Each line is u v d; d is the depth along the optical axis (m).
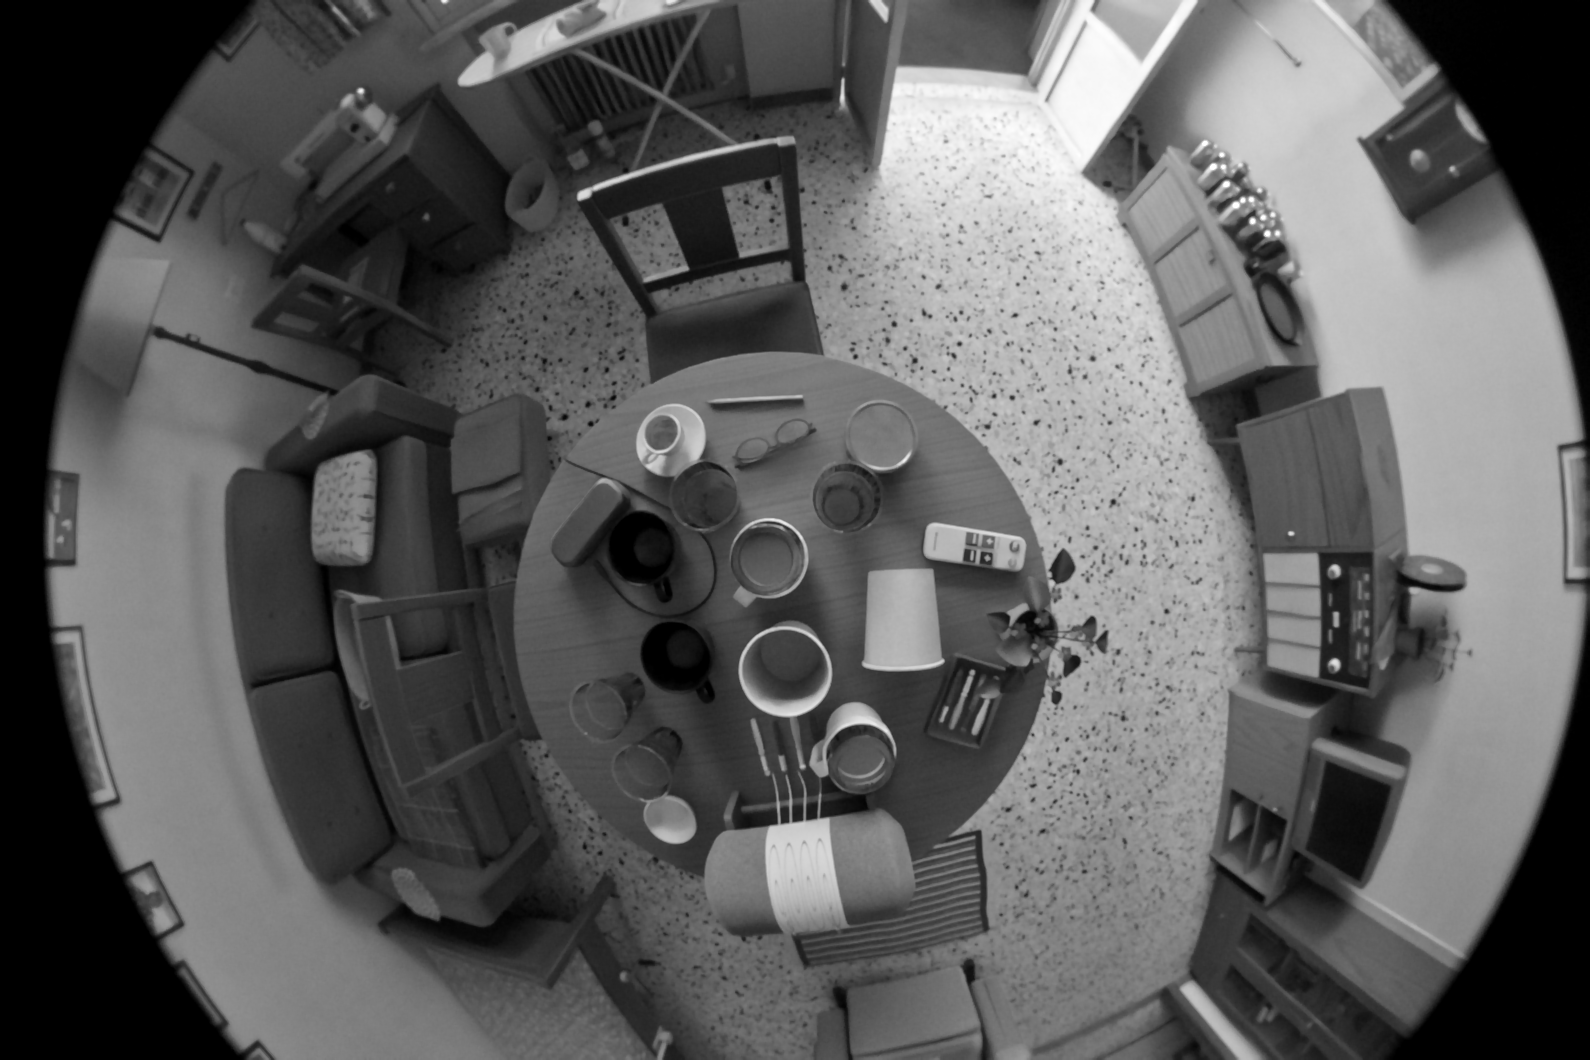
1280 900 0.928
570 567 0.691
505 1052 0.912
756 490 0.695
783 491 0.695
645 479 0.696
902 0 0.702
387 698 0.610
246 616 0.619
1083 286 1.474
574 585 0.690
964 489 0.695
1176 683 1.424
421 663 0.728
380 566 0.986
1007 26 1.544
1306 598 1.002
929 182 1.488
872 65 1.091
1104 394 1.460
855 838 0.523
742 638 0.688
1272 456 1.098
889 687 0.685
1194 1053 1.191
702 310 0.984
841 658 0.687
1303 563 1.011
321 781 0.740
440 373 1.465
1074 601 1.436
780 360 0.702
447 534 1.227
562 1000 0.902
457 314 1.474
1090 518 1.445
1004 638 0.621
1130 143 1.372
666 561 0.682
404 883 0.798
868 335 1.464
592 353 1.464
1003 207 1.485
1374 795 0.548
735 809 0.626
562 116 1.269
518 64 0.624
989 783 0.679
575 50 0.715
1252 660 1.425
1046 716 1.423
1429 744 0.480
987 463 0.696
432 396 1.462
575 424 1.456
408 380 1.465
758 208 1.483
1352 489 0.760
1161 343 1.468
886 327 1.465
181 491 0.457
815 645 0.678
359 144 0.666
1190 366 1.376
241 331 0.657
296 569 0.856
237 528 0.619
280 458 0.840
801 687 0.641
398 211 0.926
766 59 1.222
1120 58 0.894
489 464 1.131
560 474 0.696
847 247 1.476
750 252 0.894
